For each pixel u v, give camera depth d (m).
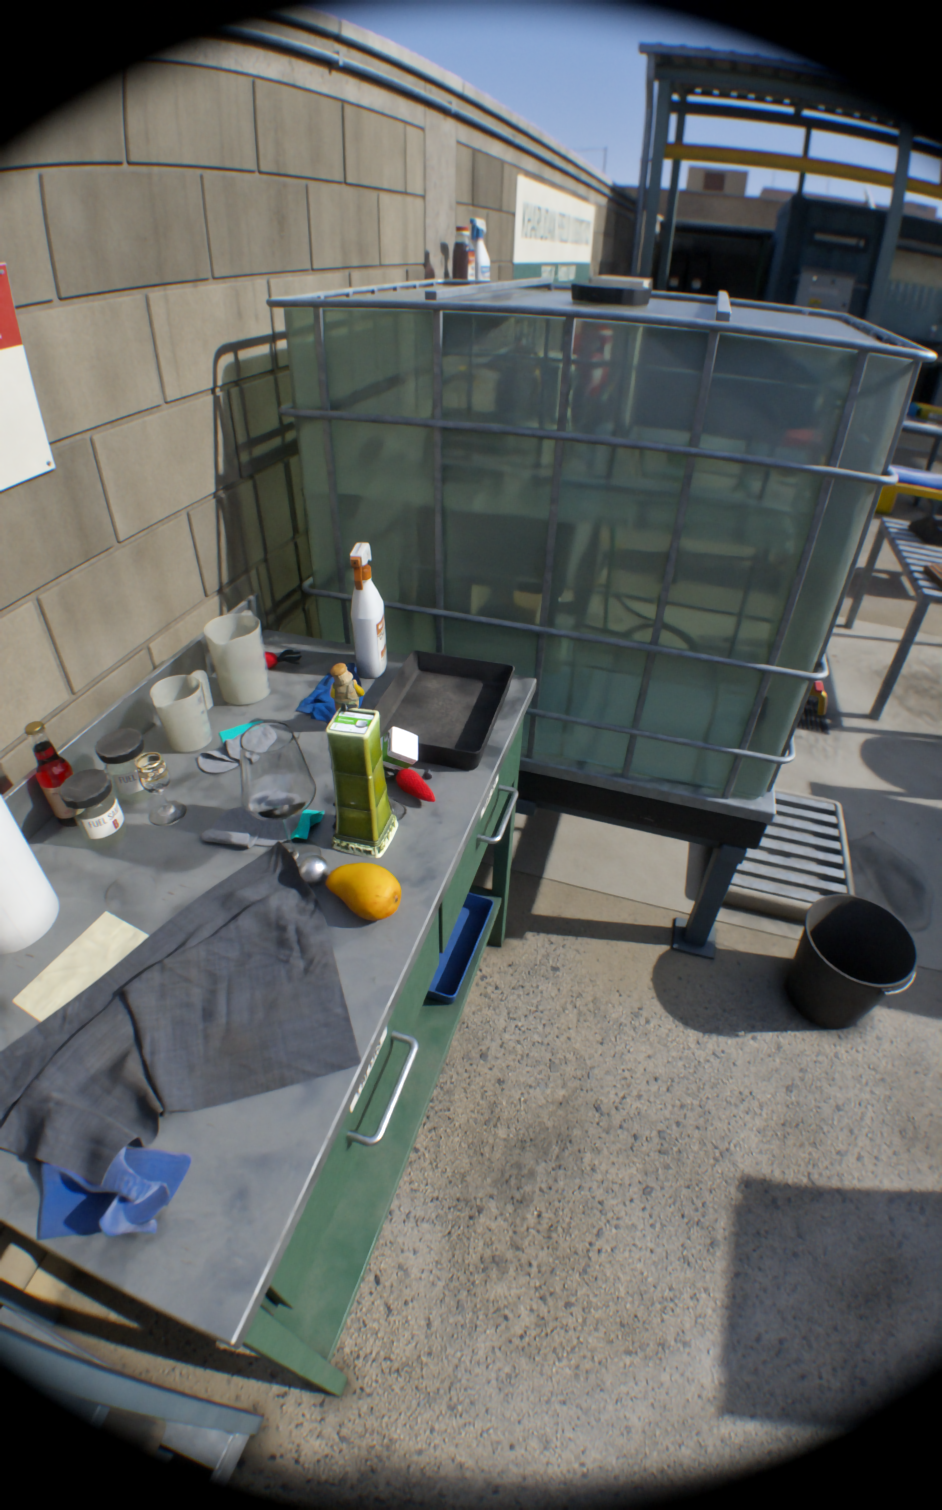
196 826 1.039
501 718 1.284
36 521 0.974
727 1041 1.716
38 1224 0.591
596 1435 1.060
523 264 3.050
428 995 1.542
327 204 1.474
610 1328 1.213
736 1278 1.280
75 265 0.905
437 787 1.124
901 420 1.062
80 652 1.122
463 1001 1.553
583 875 2.156
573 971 1.878
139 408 1.116
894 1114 1.548
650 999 1.813
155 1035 0.758
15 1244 1.160
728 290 8.922
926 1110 1.551
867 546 4.588
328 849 1.008
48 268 0.867
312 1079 0.735
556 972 1.874
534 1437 1.060
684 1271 1.295
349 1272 1.112
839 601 1.283
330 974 0.840
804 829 2.249
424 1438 1.055
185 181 1.052
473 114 2.103
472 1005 1.789
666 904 2.071
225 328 1.271
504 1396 1.118
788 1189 1.421
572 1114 1.566
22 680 1.016
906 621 3.674
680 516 1.226
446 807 1.086
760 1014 1.777
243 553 1.516
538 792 1.736
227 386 1.332
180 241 1.090
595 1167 1.469
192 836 1.022
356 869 0.906
